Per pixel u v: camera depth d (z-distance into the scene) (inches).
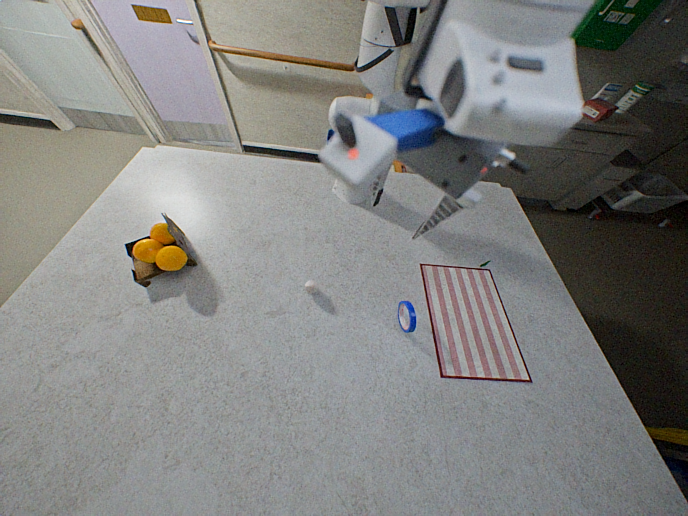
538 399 24.63
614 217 98.49
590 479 21.42
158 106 85.17
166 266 24.38
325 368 24.10
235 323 25.63
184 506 17.89
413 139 5.78
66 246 28.56
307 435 20.97
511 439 22.44
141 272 26.42
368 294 29.23
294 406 22.04
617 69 65.52
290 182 39.09
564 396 25.07
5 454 18.47
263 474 19.29
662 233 95.91
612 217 98.35
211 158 40.32
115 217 31.60
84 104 86.07
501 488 20.40
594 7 53.23
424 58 5.85
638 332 69.50
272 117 83.07
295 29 61.78
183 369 22.76
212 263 29.34
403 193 40.56
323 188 39.13
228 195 35.99
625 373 62.29
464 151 6.64
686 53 60.67
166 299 26.29
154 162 38.28
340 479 19.61
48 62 74.69
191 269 28.60
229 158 40.82
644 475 22.03
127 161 86.55
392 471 20.24
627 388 60.20
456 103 4.74
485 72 4.41
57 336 23.22
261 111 81.42
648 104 72.81
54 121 89.08
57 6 63.01
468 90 4.41
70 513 17.16
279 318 26.43
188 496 18.19
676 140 82.30
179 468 18.98
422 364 25.32
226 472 19.13
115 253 28.72
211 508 17.97
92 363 22.28
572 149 71.66
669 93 68.48
